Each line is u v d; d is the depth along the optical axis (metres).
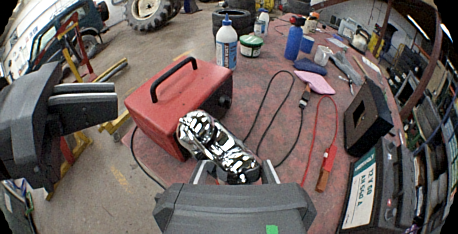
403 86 1.498
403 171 0.159
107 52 2.992
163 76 0.326
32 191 0.714
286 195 0.091
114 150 1.372
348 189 0.332
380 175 0.213
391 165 0.208
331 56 0.772
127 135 0.461
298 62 0.724
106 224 0.896
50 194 0.840
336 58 0.808
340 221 0.280
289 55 0.724
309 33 1.089
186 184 0.105
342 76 0.695
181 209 0.085
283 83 0.619
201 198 0.092
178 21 3.882
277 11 5.008
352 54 0.943
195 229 0.071
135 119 0.384
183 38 2.955
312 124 0.490
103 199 1.040
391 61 3.368
